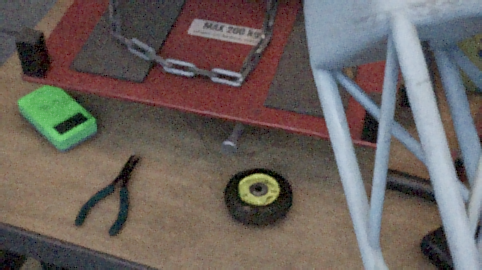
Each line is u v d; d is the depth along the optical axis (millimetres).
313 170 996
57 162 1002
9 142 1025
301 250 913
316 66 412
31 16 1512
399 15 346
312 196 968
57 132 1005
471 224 344
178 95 923
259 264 900
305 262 902
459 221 340
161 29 996
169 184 979
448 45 440
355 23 369
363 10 361
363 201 410
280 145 1025
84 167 997
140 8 1025
